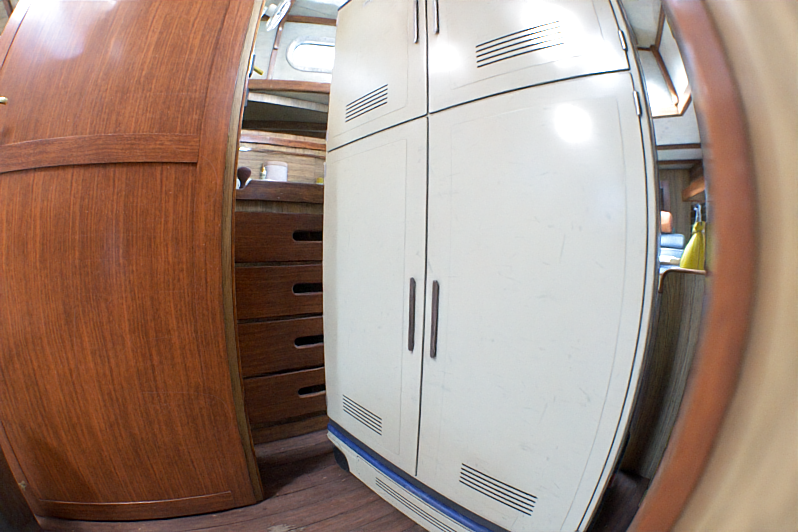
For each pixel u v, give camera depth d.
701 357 0.071
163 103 0.494
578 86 0.343
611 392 0.337
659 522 0.068
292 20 1.229
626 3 0.857
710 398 0.064
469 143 0.487
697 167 1.601
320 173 1.566
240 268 0.901
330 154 0.799
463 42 0.471
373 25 0.650
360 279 0.719
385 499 0.702
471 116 0.480
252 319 0.950
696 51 0.057
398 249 0.623
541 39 0.367
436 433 0.569
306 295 1.036
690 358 0.616
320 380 1.087
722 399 0.060
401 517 0.688
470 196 0.494
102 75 0.390
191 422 0.584
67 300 0.411
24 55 0.223
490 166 0.463
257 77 1.275
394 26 0.596
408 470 0.633
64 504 0.333
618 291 0.333
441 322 0.553
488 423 0.481
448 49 0.498
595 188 0.348
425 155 0.560
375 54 0.649
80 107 0.375
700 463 0.062
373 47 0.653
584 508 0.343
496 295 0.469
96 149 0.419
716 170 0.063
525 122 0.411
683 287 0.645
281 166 1.131
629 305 0.324
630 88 0.290
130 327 0.503
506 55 0.415
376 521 0.670
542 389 0.413
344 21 0.745
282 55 1.283
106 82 0.401
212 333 0.610
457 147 0.505
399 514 0.699
